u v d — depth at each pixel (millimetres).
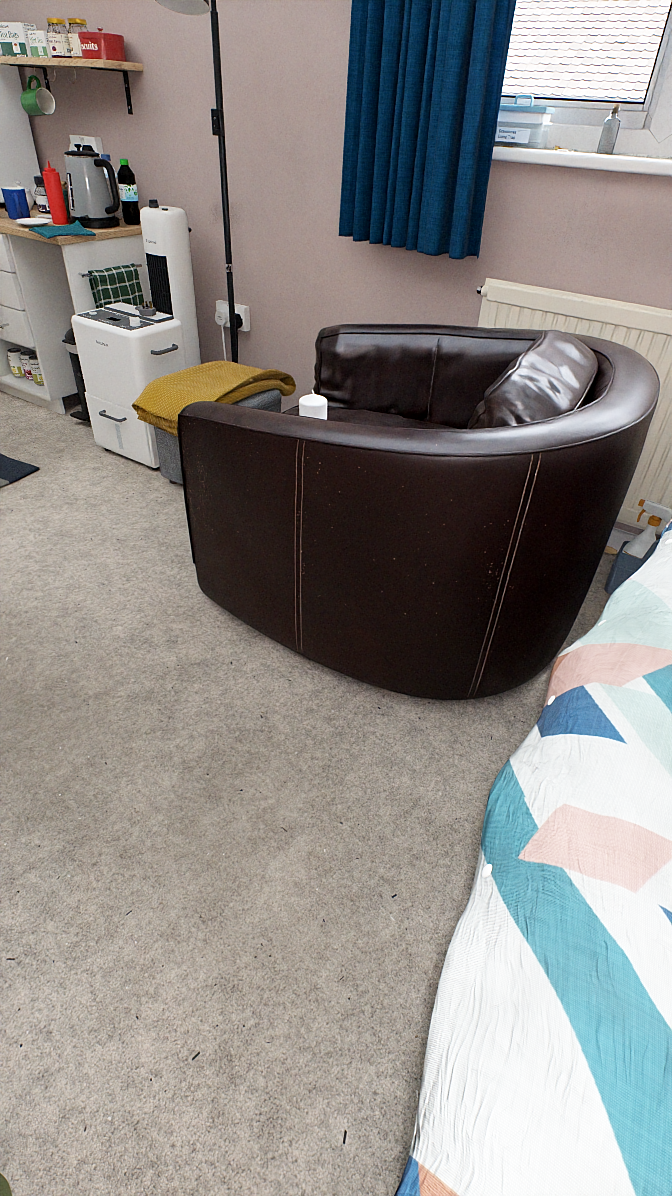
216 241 2273
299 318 2246
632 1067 364
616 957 410
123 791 1233
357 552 1221
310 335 2257
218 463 1322
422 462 1058
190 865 1121
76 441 2460
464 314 1912
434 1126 369
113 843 1146
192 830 1175
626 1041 375
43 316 2424
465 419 1774
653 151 1550
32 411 2668
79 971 977
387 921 1061
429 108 1596
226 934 1031
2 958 986
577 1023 388
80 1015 930
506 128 1616
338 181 1916
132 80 2127
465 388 1721
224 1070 886
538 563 1183
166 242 2128
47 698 1412
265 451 1213
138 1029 920
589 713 617
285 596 1406
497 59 1512
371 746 1351
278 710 1419
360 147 1727
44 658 1511
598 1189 323
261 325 2355
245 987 971
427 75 1546
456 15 1441
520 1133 343
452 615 1240
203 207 2230
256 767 1294
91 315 2095
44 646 1544
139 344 2001
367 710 1432
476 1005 418
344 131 1752
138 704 1412
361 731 1383
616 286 1652
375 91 1661
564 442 1036
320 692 1469
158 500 2132
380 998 968
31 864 1108
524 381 1141
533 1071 370
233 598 1550
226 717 1395
